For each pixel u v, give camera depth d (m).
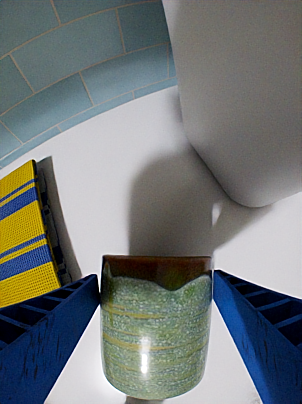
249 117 0.077
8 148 0.266
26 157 0.207
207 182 0.172
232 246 0.145
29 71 0.185
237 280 0.076
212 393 0.085
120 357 0.063
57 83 0.225
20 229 0.141
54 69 0.204
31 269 0.125
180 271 0.079
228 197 0.164
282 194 0.098
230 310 0.065
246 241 0.145
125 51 0.232
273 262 0.134
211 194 0.167
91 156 0.196
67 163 0.196
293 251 0.135
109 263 0.088
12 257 0.130
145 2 0.170
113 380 0.060
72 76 0.228
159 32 0.222
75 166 0.193
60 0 0.125
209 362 0.102
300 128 0.051
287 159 0.067
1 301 0.111
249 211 0.156
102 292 0.088
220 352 0.105
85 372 0.102
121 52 0.230
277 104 0.056
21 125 0.247
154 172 0.181
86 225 0.164
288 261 0.132
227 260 0.141
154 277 0.076
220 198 0.165
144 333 0.066
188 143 0.193
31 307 0.051
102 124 0.215
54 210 0.173
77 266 0.148
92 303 0.085
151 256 0.144
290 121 0.054
